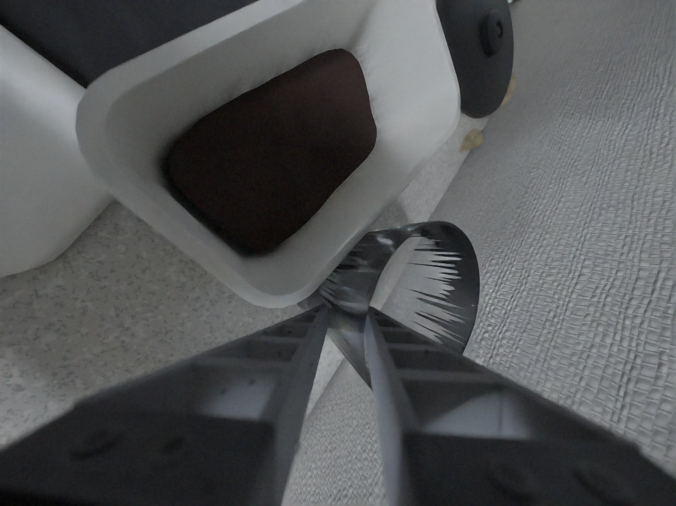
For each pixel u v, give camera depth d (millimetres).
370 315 91
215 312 145
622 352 108
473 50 234
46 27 93
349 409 184
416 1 109
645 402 95
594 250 142
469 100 249
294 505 164
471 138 280
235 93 92
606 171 167
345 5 97
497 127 293
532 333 137
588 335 120
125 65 54
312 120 125
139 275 122
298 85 115
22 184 89
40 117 89
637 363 103
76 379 113
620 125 182
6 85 83
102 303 115
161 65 57
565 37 321
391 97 150
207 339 145
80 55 99
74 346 111
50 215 92
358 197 122
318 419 197
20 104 86
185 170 87
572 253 149
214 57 66
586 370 113
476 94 248
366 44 134
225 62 72
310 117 124
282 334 75
